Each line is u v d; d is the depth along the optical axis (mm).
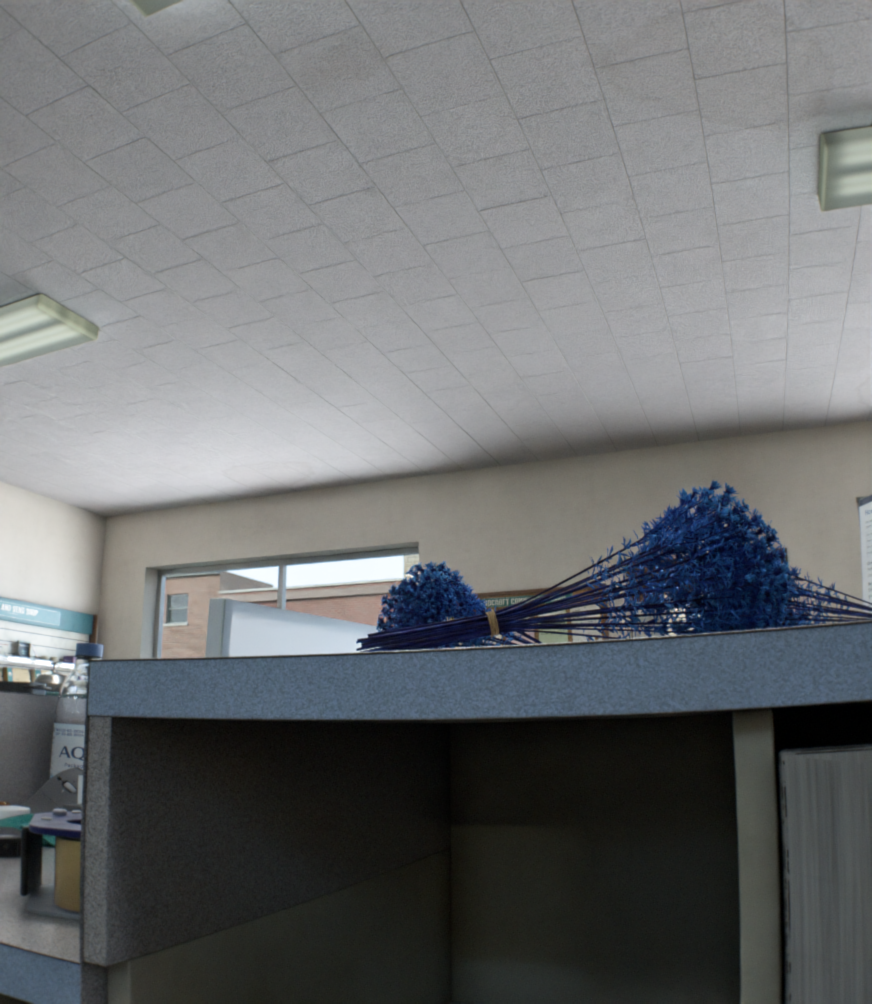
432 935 845
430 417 5408
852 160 2681
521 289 3809
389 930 753
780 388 4913
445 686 387
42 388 4821
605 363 4600
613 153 2840
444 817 913
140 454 6057
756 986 320
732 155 2818
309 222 3267
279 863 599
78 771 1096
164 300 3849
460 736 950
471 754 939
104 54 2314
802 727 811
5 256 3392
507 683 376
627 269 3621
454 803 932
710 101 2549
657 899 821
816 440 5548
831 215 3143
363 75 2470
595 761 885
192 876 505
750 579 458
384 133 2748
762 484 5625
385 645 499
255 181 2991
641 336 4270
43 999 430
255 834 576
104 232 3269
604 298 3884
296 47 2343
